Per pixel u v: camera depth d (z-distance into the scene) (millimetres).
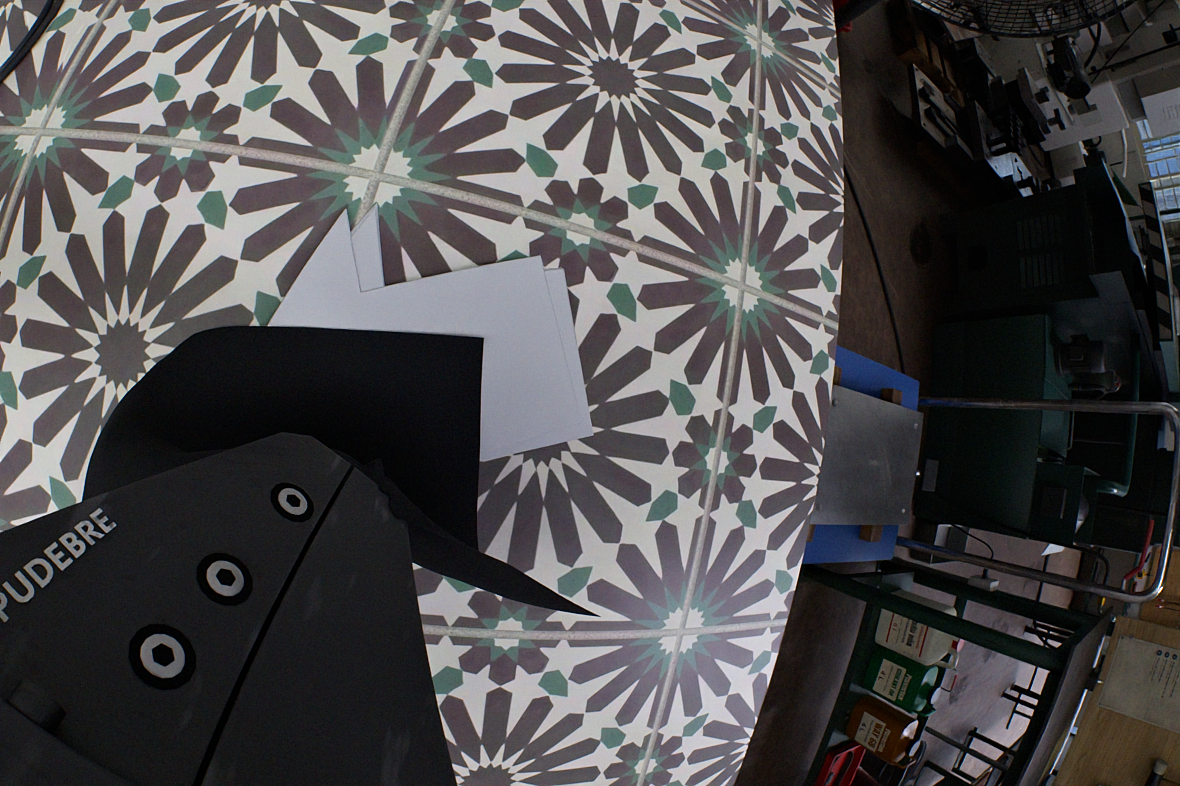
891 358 1503
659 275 201
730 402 216
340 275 150
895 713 1170
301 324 145
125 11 100
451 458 166
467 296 168
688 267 206
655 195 199
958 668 1937
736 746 229
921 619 937
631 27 194
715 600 217
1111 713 652
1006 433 1286
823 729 1470
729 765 228
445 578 169
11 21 69
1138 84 1384
